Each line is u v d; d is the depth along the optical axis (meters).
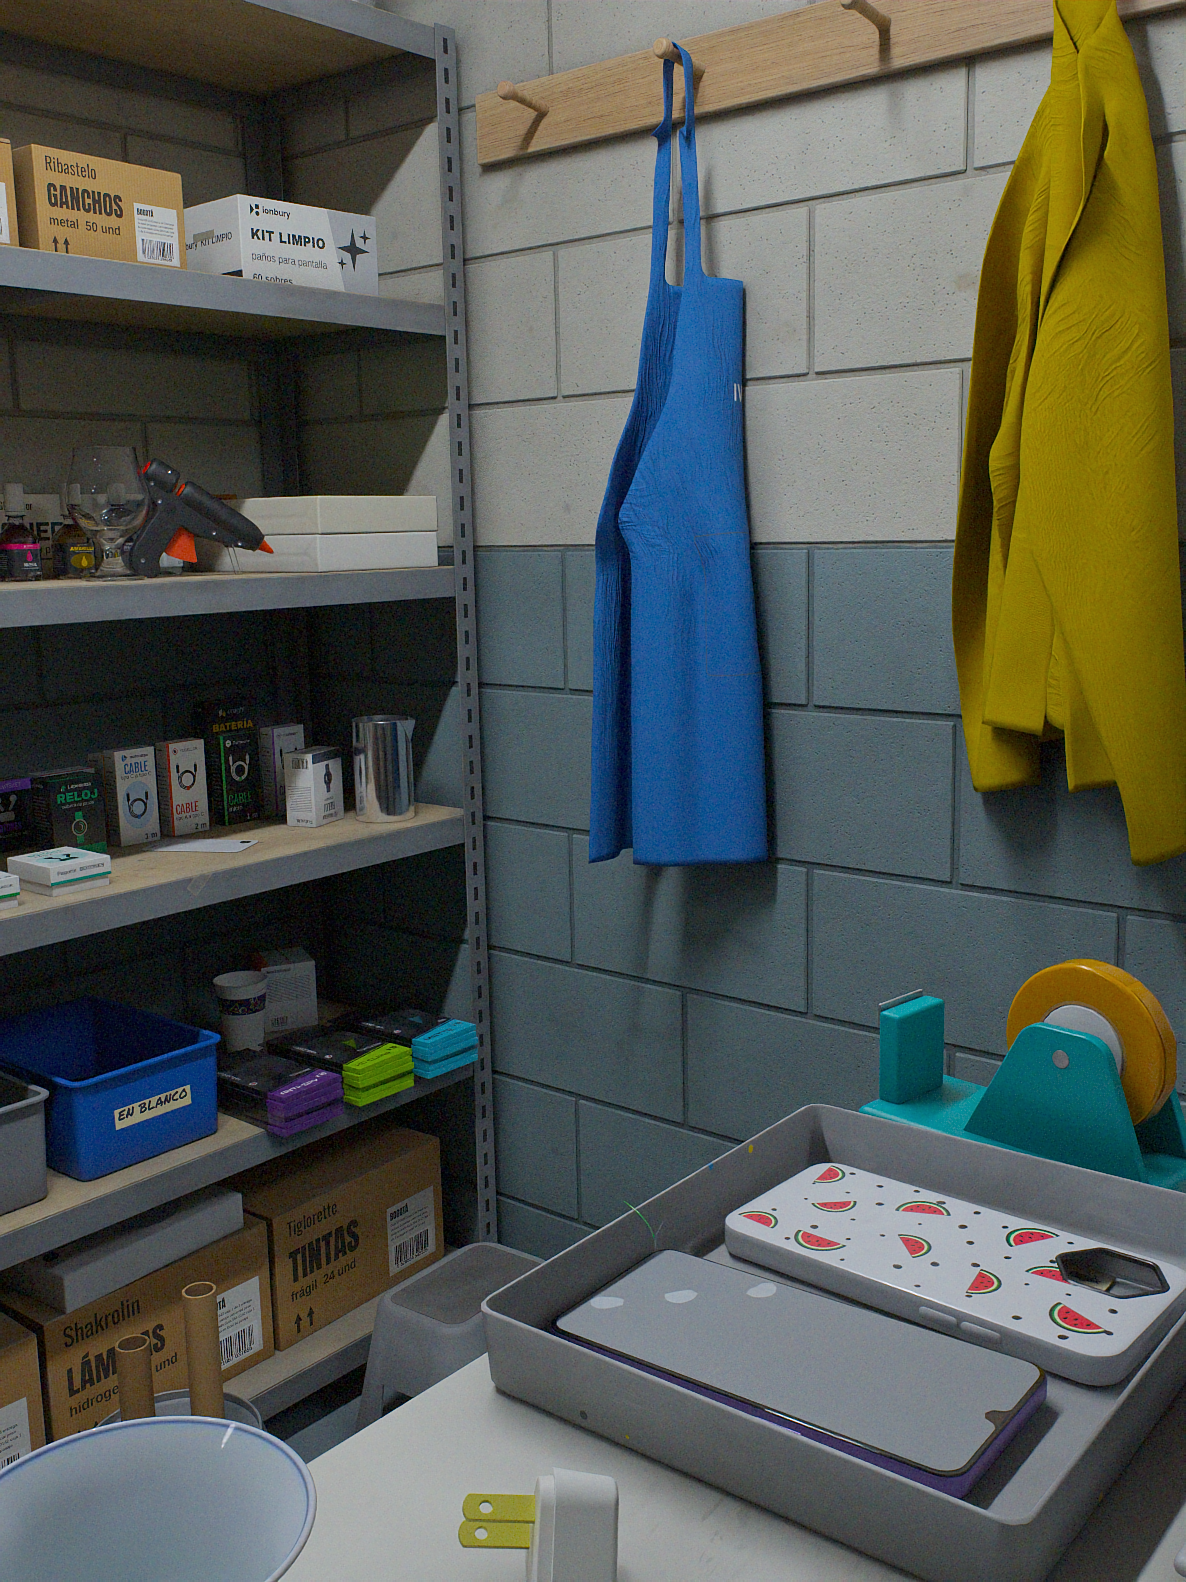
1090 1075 0.611
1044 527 1.509
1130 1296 0.521
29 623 1.665
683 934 2.068
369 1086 2.080
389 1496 0.448
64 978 2.215
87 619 1.719
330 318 1.947
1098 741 1.550
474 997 2.273
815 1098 1.968
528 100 1.956
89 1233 1.797
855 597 1.823
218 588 1.853
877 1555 0.413
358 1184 2.221
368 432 2.315
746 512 1.877
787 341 1.831
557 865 2.198
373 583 2.045
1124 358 1.487
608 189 1.966
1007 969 1.768
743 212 1.848
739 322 1.847
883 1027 0.691
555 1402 0.481
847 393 1.790
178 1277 1.974
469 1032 2.228
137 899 1.805
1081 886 1.696
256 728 2.327
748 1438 0.433
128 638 2.240
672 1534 0.428
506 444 2.141
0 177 1.642
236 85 2.257
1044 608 1.561
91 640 2.193
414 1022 2.252
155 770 2.199
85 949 2.233
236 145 2.310
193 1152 1.923
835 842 1.892
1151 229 1.492
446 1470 0.460
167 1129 1.918
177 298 1.771
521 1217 2.355
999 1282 0.533
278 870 1.965
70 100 2.091
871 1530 0.412
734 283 1.837
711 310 1.830
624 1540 0.426
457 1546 0.425
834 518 1.826
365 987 2.514
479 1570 0.415
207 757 2.269
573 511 2.082
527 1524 0.410
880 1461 0.441
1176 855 1.558
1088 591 1.509
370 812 2.169
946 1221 0.580
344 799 2.367
